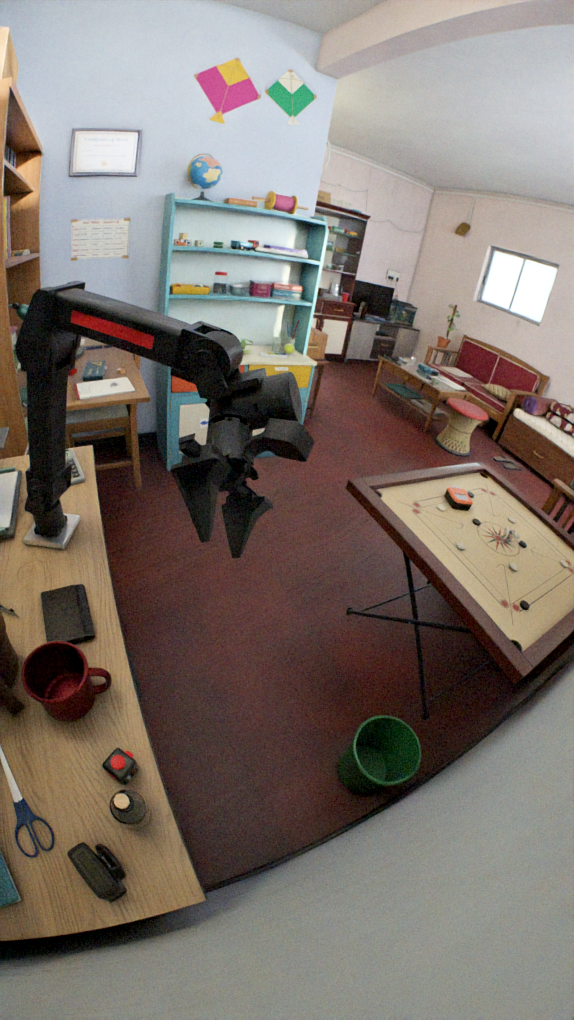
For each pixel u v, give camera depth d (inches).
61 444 22.54
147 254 65.66
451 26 22.86
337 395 143.22
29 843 11.71
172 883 11.93
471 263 146.66
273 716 47.06
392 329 186.96
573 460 104.22
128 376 54.36
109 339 16.43
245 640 55.93
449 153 95.06
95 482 33.01
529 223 112.47
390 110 74.00
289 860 29.58
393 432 123.89
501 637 31.02
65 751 15.74
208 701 47.48
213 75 43.73
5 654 16.59
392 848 11.77
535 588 37.95
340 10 31.55
